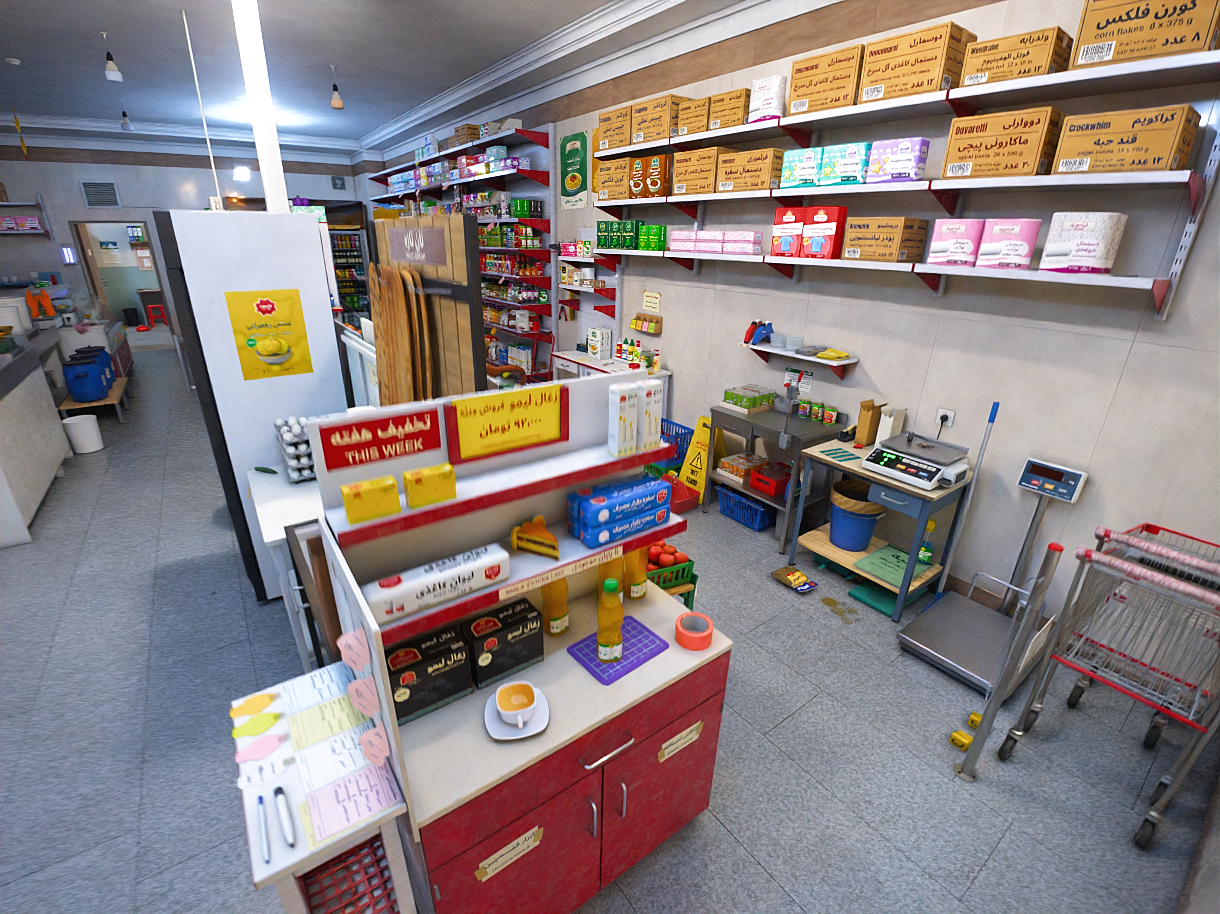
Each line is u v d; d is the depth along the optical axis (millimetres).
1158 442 2223
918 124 2704
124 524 3644
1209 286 2003
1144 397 2231
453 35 4329
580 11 3837
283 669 2458
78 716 2165
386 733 997
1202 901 1368
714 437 3756
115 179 8103
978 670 2383
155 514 3787
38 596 2885
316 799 985
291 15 3903
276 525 2089
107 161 7984
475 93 5663
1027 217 2428
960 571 3012
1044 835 1794
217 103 6509
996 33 2361
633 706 1342
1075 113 2209
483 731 1234
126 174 8160
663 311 4528
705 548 3521
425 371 1569
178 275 2227
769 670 2520
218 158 8763
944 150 2637
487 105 6071
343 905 1311
